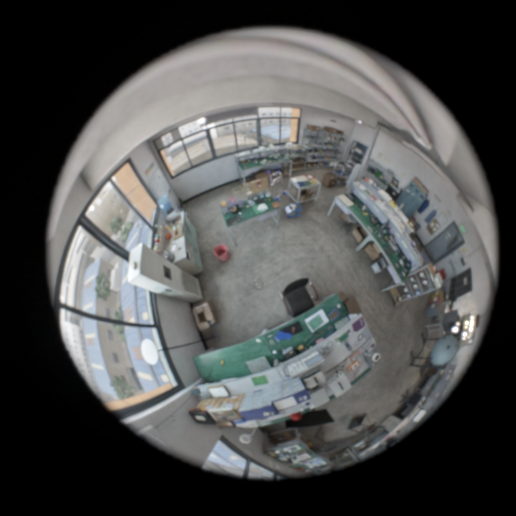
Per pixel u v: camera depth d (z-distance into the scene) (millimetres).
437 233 2198
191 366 1255
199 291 2511
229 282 2705
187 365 1195
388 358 1632
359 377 1101
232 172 4042
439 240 2218
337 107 931
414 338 1670
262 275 2782
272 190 4104
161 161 2286
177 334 1459
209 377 1174
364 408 969
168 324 1388
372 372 1551
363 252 3017
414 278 1708
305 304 2085
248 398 771
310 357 1081
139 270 986
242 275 2781
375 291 2516
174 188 3309
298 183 3075
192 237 2787
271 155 3902
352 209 2681
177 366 1003
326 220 3494
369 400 1089
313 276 2758
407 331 1852
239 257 2978
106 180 532
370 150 1805
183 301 2155
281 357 1403
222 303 2491
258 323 2322
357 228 3251
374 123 1174
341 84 70
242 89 557
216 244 3146
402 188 3199
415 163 1996
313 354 1113
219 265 2886
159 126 503
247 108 2138
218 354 1384
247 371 1285
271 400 676
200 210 3760
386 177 3672
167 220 2508
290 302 2111
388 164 3235
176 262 2027
